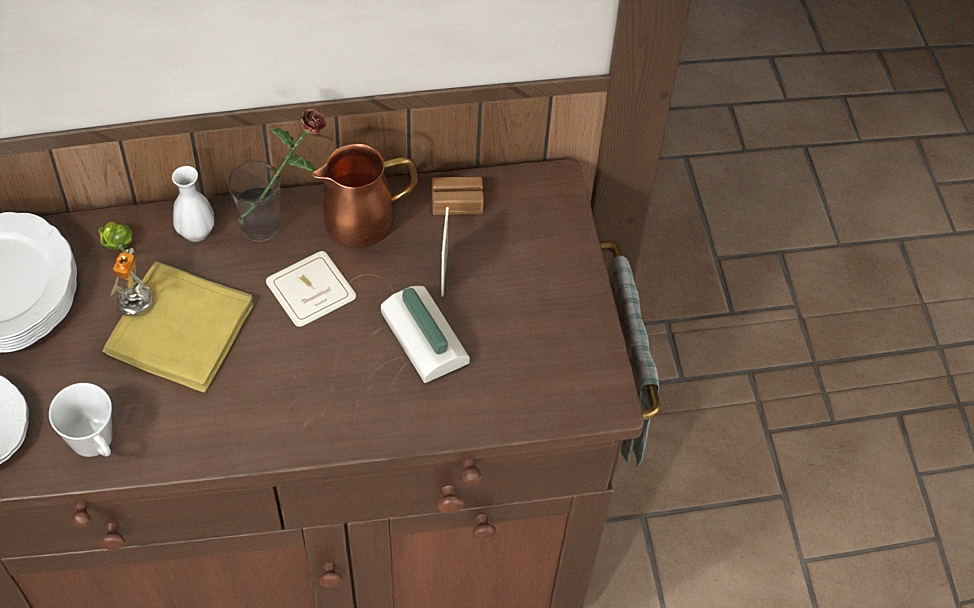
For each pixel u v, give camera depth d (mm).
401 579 2168
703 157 3153
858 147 3187
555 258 1972
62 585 2022
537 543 2132
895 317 2932
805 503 2688
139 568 2007
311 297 1922
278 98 1892
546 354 1886
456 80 1917
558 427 1826
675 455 2739
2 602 2029
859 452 2752
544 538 2121
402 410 1833
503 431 1821
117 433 1800
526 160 2073
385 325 1903
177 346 1858
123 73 1803
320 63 1849
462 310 1920
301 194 2020
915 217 3081
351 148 1922
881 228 3060
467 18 1822
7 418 1786
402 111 1944
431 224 1998
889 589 2591
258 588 2121
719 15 3405
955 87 3309
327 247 1971
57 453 1781
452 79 1914
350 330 1897
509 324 1910
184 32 1762
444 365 1839
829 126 3219
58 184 1954
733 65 3313
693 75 3289
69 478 1762
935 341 2904
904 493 2704
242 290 1927
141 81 1821
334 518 1944
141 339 1862
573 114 2003
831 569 2612
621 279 2092
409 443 1807
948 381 2848
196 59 1805
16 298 1863
